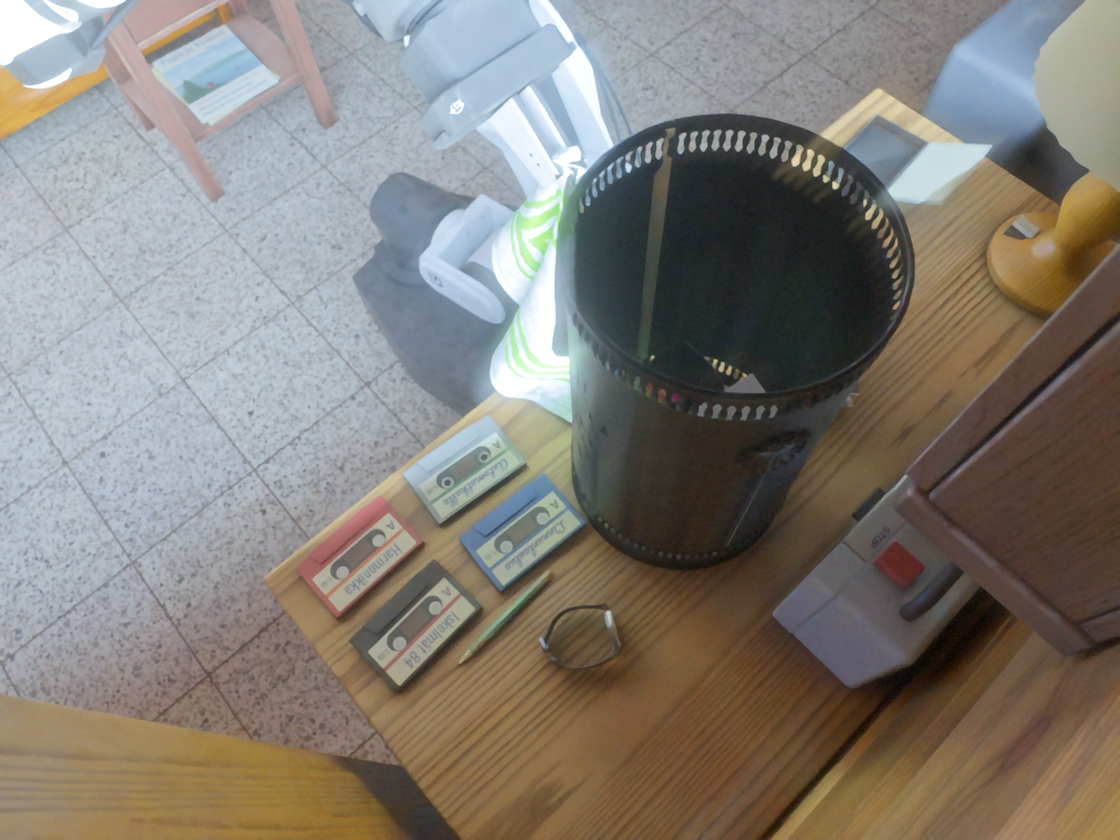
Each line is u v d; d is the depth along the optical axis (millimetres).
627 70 2188
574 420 623
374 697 688
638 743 665
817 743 660
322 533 755
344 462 1701
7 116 2002
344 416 1748
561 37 533
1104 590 346
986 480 361
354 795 618
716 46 2217
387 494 770
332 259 1936
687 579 724
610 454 567
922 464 393
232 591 1586
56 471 1715
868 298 521
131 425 1756
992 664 525
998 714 430
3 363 1838
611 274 614
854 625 573
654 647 699
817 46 2207
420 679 694
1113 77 589
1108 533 322
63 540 1644
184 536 1639
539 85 1090
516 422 799
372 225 1978
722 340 735
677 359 755
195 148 1884
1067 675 391
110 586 1598
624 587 723
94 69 591
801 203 545
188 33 2316
